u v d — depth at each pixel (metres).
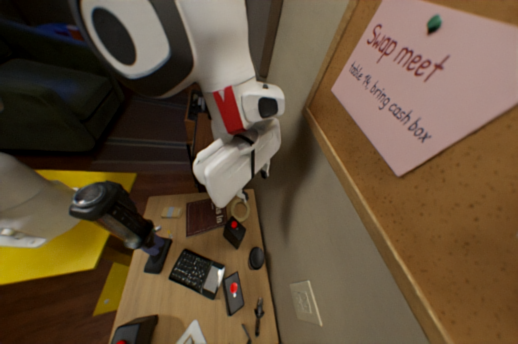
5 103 0.789
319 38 0.267
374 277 0.179
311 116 0.271
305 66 0.311
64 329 0.747
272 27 0.436
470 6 0.102
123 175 0.587
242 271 0.512
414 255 0.134
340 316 0.231
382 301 0.170
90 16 0.103
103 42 0.112
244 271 0.514
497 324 0.094
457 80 0.106
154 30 0.111
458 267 0.109
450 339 0.113
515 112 0.087
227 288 0.372
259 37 0.509
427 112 0.121
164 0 0.106
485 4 0.096
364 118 0.173
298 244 0.351
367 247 0.187
